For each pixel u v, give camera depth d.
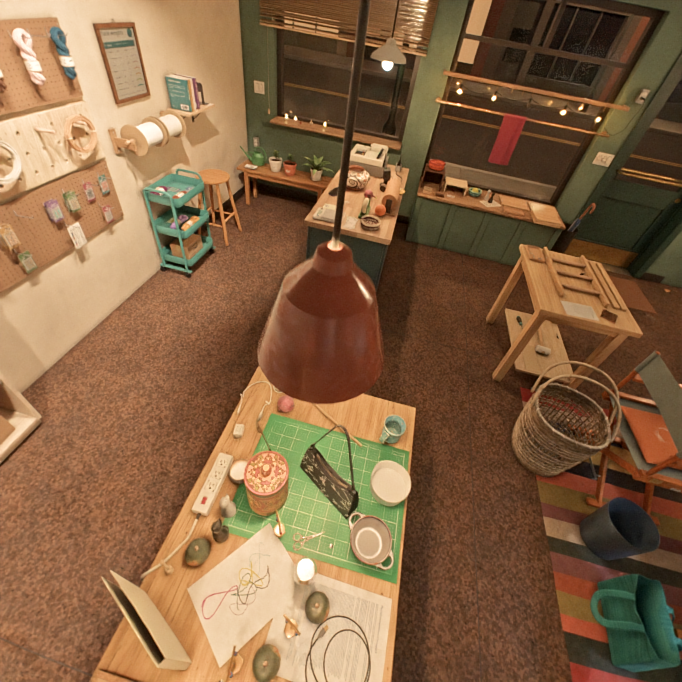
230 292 3.057
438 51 3.238
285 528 1.158
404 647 1.520
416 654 1.509
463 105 3.407
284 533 1.144
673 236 3.817
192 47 2.857
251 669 0.913
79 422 2.050
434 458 2.183
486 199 3.829
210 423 2.156
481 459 2.219
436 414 2.423
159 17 2.456
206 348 2.576
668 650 1.432
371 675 0.933
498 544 1.870
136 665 0.890
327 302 0.559
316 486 1.269
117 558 1.614
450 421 2.396
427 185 3.912
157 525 1.729
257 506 1.126
